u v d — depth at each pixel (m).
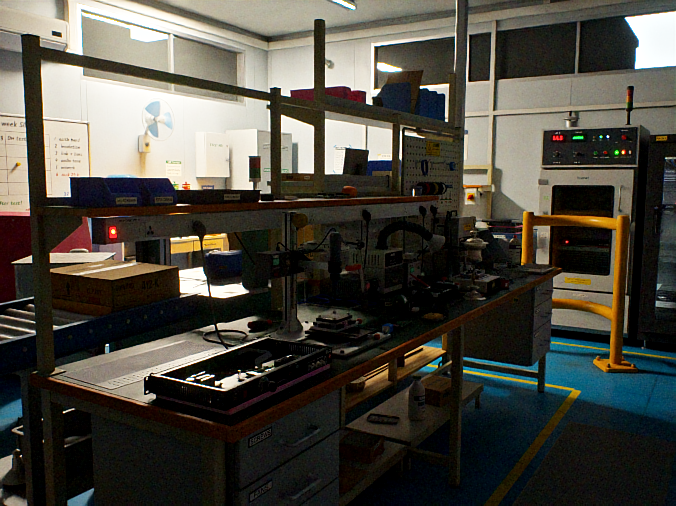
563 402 3.736
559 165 5.143
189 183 6.464
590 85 5.674
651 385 4.063
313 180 3.001
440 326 2.237
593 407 3.656
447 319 2.352
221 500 1.377
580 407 3.655
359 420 3.057
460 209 4.165
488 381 4.126
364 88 6.878
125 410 1.462
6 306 2.274
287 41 7.291
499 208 6.217
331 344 1.930
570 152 5.085
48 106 5.166
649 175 4.777
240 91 2.235
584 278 5.121
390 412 3.166
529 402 3.733
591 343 5.128
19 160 4.972
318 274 2.839
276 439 1.484
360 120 3.398
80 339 2.008
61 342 1.951
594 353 4.825
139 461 1.549
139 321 2.208
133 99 5.889
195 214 1.772
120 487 1.597
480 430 3.305
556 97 5.837
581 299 5.149
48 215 1.602
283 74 7.424
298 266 2.041
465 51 4.056
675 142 4.735
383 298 2.624
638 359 4.667
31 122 1.579
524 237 4.819
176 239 5.790
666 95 5.366
